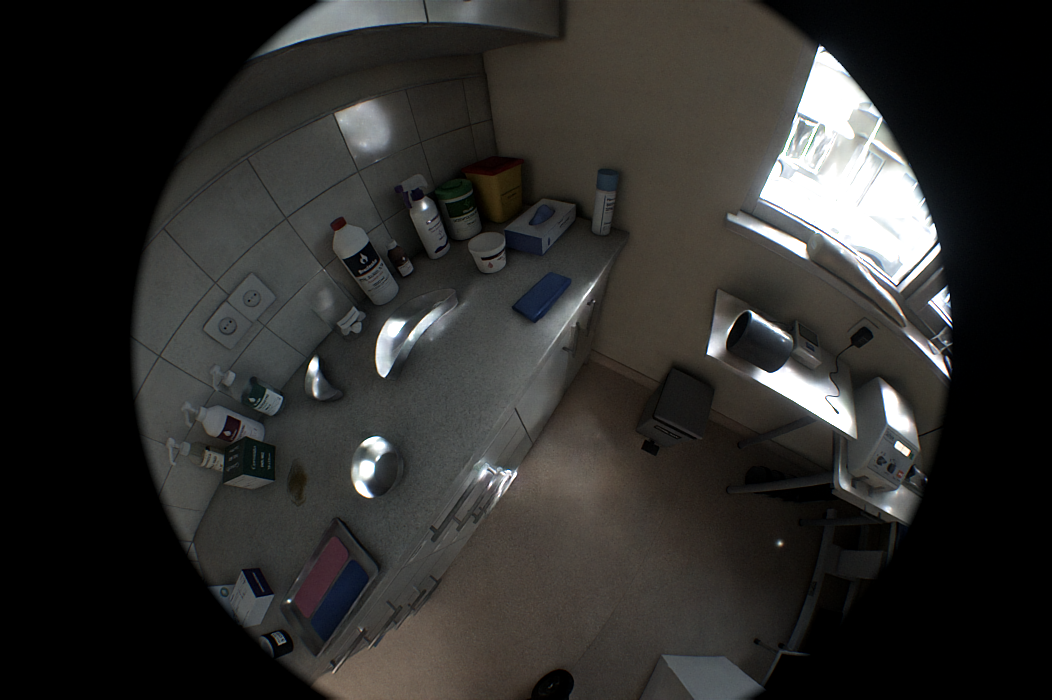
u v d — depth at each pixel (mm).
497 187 621
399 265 570
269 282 337
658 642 603
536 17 243
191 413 217
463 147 603
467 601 777
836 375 469
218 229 201
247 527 243
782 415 846
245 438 280
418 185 488
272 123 194
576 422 1259
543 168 700
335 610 195
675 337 958
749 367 518
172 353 170
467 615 735
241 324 299
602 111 467
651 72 332
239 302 283
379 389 430
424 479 339
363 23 101
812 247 385
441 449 367
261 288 319
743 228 463
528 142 644
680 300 809
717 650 505
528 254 629
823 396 443
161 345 146
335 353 486
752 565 726
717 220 528
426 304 531
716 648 514
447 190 560
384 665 512
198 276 193
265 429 374
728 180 433
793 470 950
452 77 424
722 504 941
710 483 1011
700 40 221
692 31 213
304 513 287
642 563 845
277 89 135
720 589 699
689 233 609
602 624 696
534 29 263
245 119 147
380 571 251
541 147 639
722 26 173
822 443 759
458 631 684
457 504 406
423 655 586
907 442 233
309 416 397
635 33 269
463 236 679
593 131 525
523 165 725
